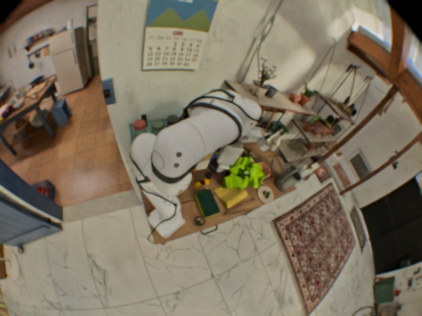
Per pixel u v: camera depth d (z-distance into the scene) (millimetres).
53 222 971
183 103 595
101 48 241
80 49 1422
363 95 1754
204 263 1341
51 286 700
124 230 1290
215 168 886
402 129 990
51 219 908
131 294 1012
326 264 1617
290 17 256
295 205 1989
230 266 1380
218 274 1314
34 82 1156
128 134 623
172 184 264
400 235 1193
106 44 238
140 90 452
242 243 1532
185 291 1161
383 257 1613
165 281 1166
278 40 375
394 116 1111
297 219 1868
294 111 600
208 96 268
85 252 1054
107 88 369
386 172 1702
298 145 1348
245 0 207
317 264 1588
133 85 420
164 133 207
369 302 1268
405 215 1120
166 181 248
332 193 2450
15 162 1032
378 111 728
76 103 1893
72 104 1861
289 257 1559
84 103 1934
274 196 930
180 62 390
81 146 1556
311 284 1416
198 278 1253
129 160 793
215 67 471
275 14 238
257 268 1424
